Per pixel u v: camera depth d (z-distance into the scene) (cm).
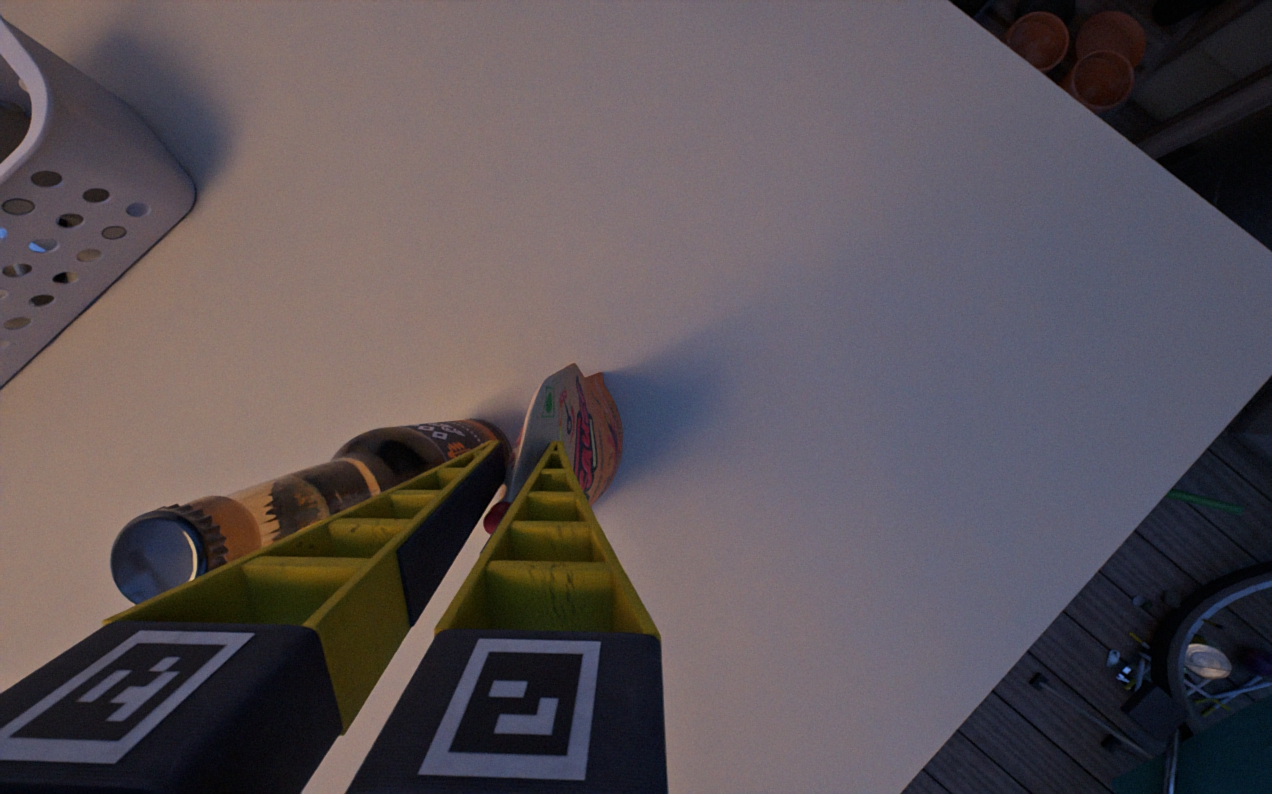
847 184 32.2
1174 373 31.3
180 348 34.4
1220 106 66.9
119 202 30.1
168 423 34.5
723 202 32.5
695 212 32.6
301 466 34.0
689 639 32.8
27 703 5.5
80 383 34.8
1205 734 92.3
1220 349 31.1
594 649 6.2
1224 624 115.2
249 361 34.2
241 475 34.2
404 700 5.5
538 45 33.1
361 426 33.8
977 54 31.7
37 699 5.5
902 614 32.2
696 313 32.7
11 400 35.0
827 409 32.3
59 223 33.9
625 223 32.9
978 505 31.9
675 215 32.7
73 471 34.8
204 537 11.7
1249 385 31.1
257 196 34.0
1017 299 31.7
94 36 34.5
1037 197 31.6
